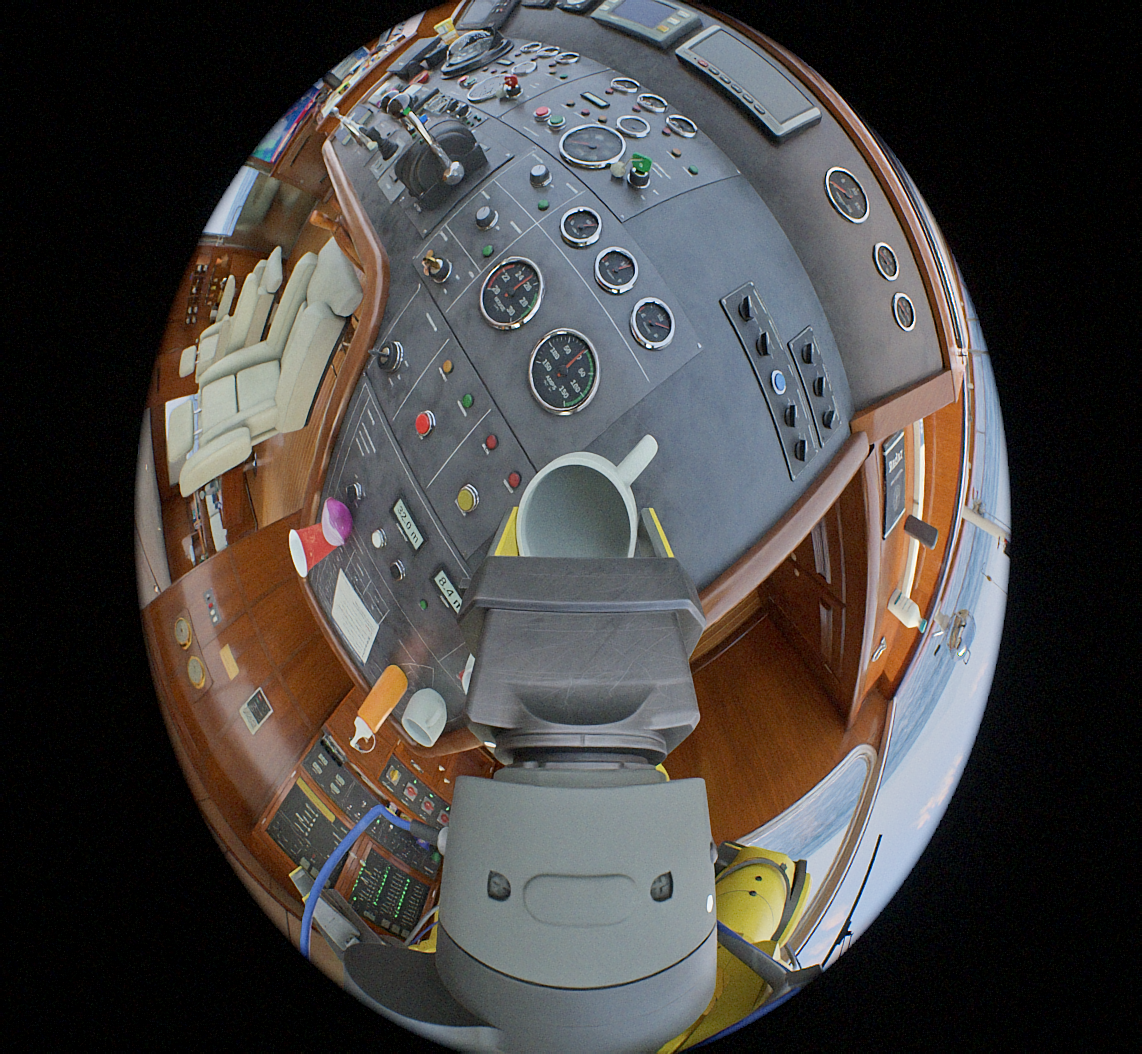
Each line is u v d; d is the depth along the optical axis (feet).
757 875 0.202
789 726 2.323
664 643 0.277
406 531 1.173
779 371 0.804
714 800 2.388
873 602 0.995
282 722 2.133
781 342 0.780
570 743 0.185
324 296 1.673
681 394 0.927
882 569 1.013
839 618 1.596
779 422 0.879
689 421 0.951
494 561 0.366
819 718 1.973
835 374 0.756
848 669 1.485
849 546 1.243
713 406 0.922
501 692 0.239
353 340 0.871
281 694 2.434
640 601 0.313
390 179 0.622
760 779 2.116
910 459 0.731
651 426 0.974
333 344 2.117
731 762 2.671
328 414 0.984
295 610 3.716
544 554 0.705
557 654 0.274
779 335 0.773
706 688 4.090
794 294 0.699
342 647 1.575
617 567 0.356
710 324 0.833
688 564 1.101
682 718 0.212
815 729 1.923
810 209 0.391
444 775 4.434
